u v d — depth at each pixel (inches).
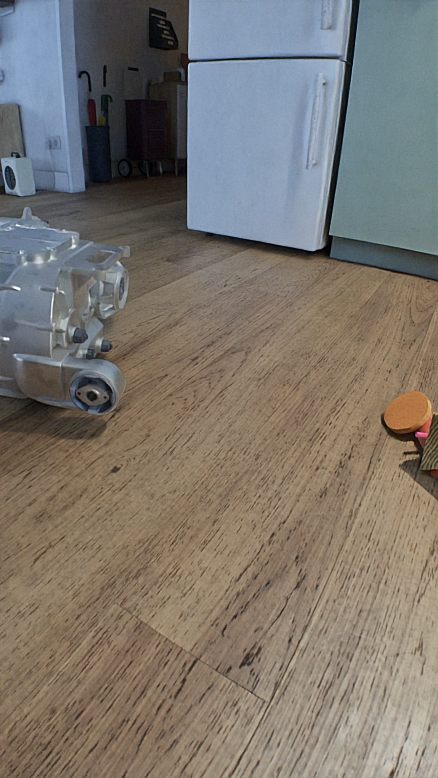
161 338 38.05
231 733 12.92
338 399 30.62
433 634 15.96
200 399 29.92
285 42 49.45
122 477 23.12
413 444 26.49
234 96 56.15
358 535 20.34
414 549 19.63
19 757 11.62
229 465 24.28
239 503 21.87
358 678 14.55
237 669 14.83
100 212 89.24
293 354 36.37
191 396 30.20
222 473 23.69
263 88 53.65
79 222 79.93
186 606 16.96
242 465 24.32
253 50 51.89
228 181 62.59
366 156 52.58
